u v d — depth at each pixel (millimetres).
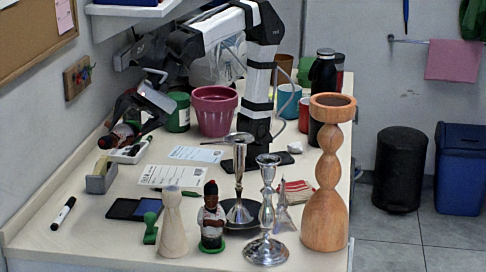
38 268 1485
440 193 3172
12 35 1431
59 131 1731
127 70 2237
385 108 3322
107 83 2056
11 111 1471
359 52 3234
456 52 3069
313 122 1930
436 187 3201
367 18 3163
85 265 1448
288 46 3281
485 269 2795
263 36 1675
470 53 3062
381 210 3244
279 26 1683
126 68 2133
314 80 1867
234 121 2141
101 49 1985
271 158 1366
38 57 1550
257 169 1821
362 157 3446
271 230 1535
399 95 3284
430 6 3094
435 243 2976
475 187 3117
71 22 1721
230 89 2051
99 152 1919
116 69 2101
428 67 3115
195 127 2094
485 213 3223
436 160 3214
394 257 2872
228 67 2217
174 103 1464
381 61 3233
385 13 3140
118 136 1542
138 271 1443
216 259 1426
